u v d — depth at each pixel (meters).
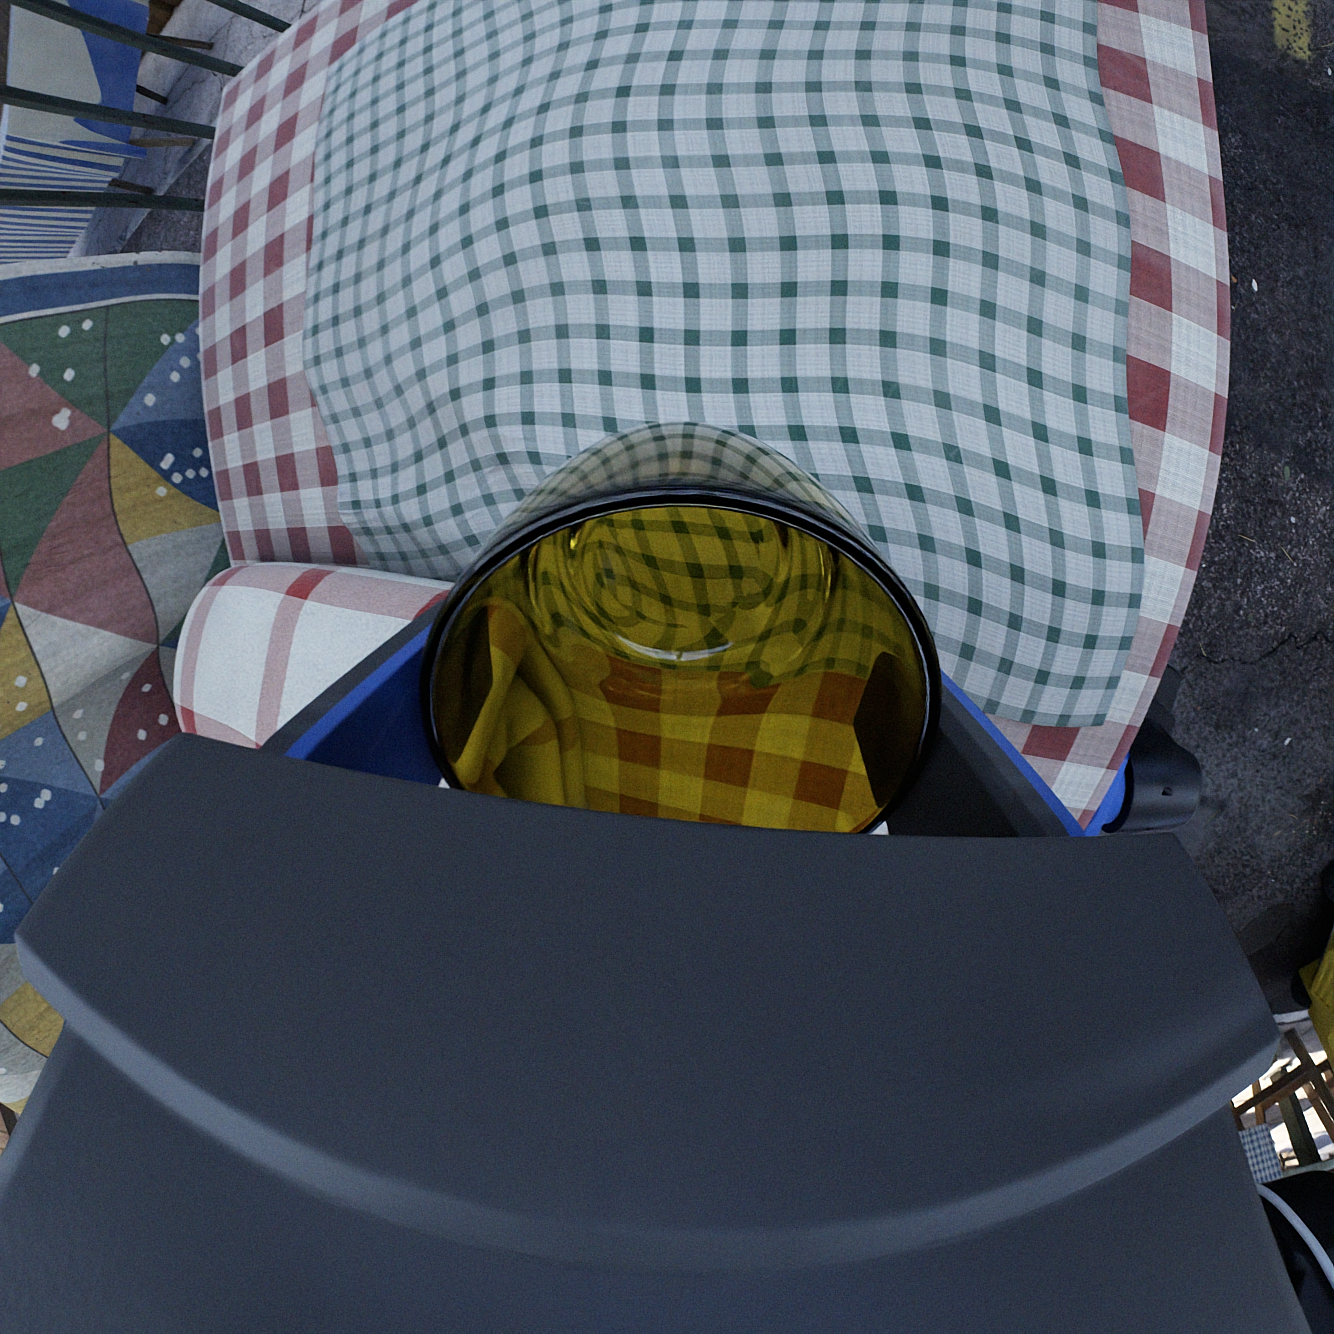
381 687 0.060
